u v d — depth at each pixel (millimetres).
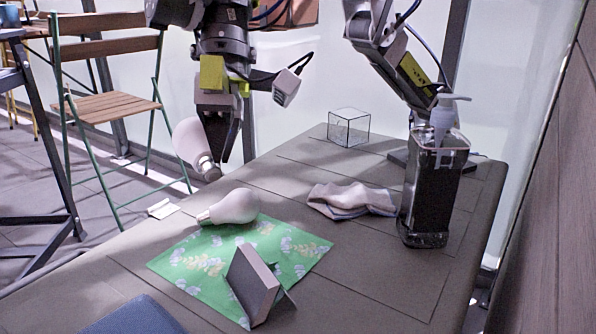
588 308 200
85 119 1312
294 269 507
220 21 406
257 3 439
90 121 1288
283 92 398
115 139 2062
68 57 1178
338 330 419
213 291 470
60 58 1145
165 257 528
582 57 588
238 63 416
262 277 422
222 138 390
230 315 436
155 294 467
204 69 341
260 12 950
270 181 739
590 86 416
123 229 1401
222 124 387
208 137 388
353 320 431
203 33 414
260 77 426
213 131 388
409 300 460
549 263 351
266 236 574
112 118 1329
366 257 533
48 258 1200
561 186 416
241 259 460
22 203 1646
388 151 879
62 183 1291
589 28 587
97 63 1866
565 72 807
